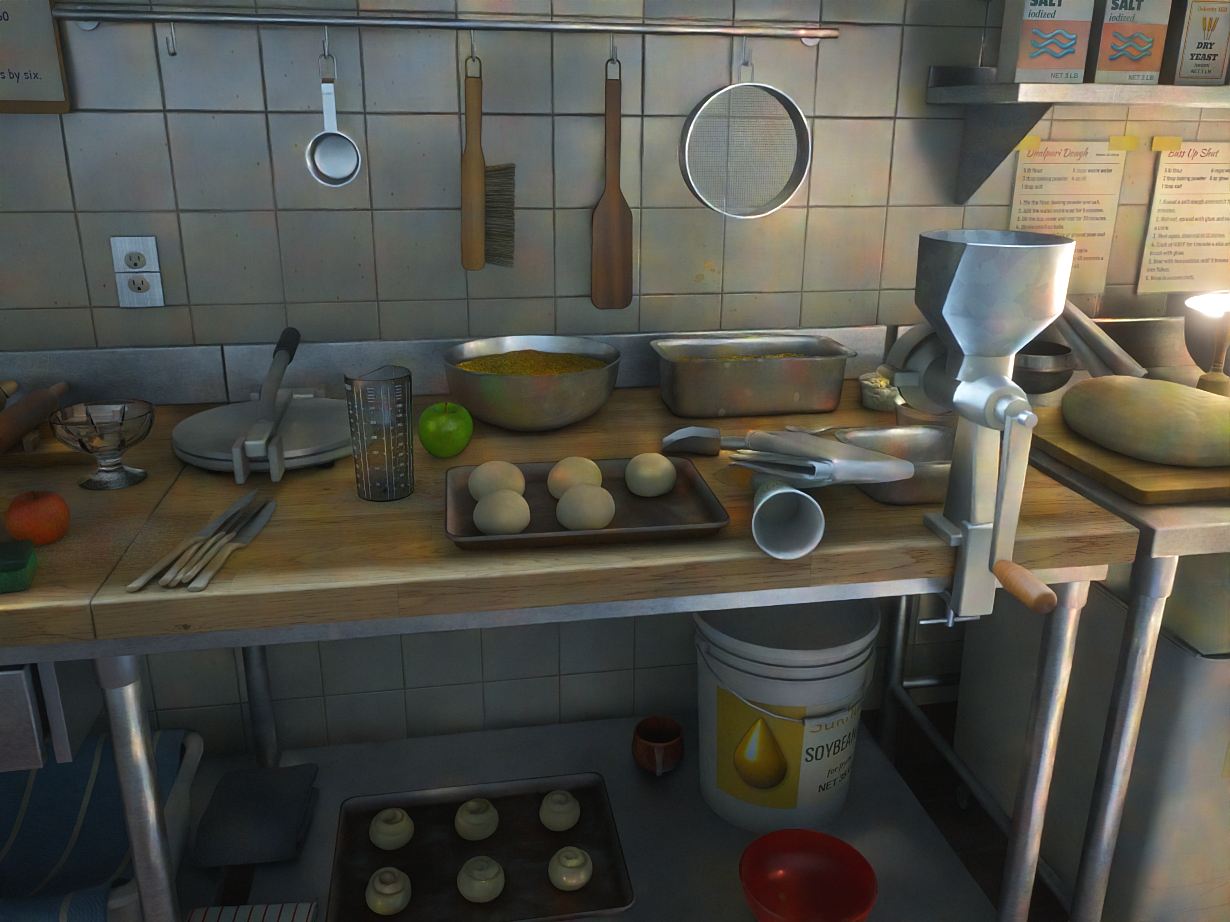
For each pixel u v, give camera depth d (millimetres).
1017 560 1179
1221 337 1583
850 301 1849
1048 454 1461
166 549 1118
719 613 1649
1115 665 1499
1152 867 1457
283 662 1875
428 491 1298
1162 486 1282
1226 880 1478
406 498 1273
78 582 1038
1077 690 1597
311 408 1484
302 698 1905
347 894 1537
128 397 1651
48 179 1550
